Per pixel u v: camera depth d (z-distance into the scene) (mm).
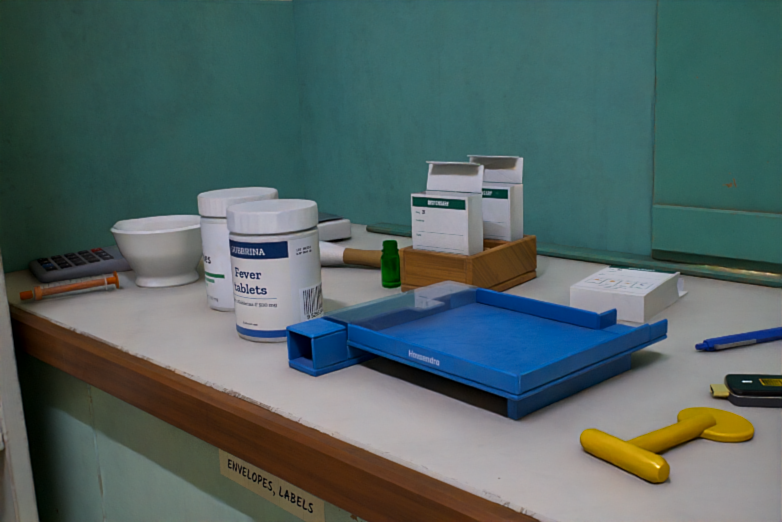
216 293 838
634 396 573
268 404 589
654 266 921
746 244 845
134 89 1174
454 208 828
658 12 877
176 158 1233
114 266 1041
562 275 926
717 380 595
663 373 614
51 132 1099
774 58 802
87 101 1128
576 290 769
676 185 896
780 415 531
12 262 1083
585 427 527
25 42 1062
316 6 1308
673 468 467
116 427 804
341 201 1348
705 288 844
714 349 655
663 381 598
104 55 1137
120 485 822
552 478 462
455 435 524
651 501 433
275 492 621
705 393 573
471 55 1108
